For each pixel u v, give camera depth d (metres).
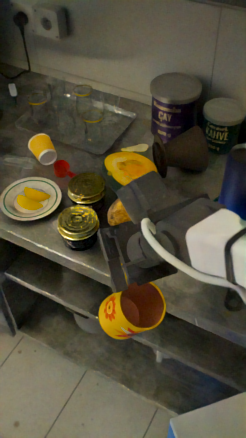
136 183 0.576
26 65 1.512
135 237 0.657
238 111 1.143
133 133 1.262
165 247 0.540
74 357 1.554
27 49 1.461
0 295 1.451
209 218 0.507
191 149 1.071
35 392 1.654
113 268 0.691
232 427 0.707
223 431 0.704
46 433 1.557
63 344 1.587
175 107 1.146
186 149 1.073
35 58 1.471
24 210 1.057
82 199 0.998
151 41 1.221
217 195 1.091
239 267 0.455
